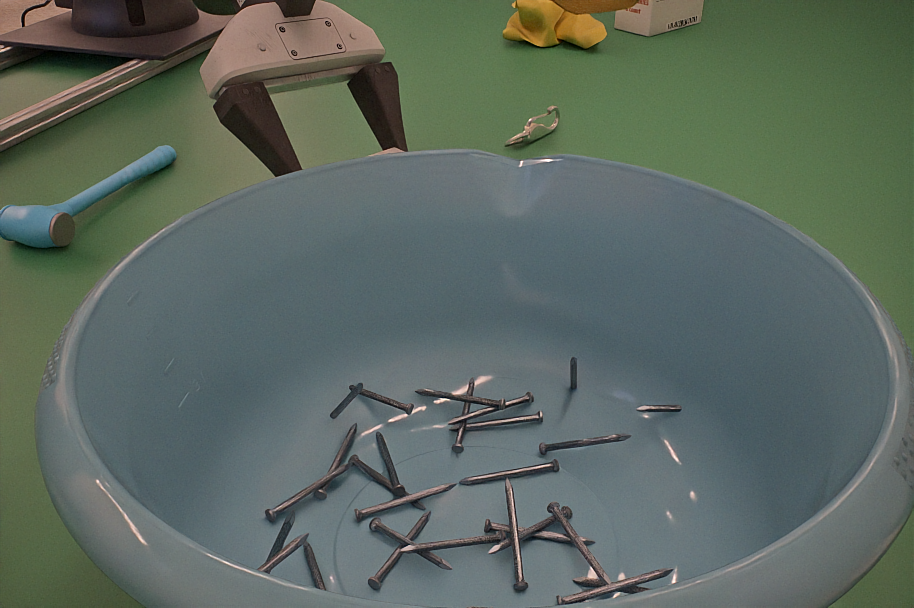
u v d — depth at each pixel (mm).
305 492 417
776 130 849
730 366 408
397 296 475
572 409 472
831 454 309
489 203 463
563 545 399
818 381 343
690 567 383
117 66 1051
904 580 384
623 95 942
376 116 677
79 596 381
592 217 451
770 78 986
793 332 367
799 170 766
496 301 482
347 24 663
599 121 875
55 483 258
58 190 746
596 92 951
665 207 428
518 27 1126
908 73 997
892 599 375
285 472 432
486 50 1093
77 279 616
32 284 611
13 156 812
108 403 314
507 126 865
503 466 444
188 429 385
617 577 384
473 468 443
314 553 398
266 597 215
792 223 679
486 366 489
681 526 404
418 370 487
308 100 938
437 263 474
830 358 339
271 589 215
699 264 418
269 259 429
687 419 434
